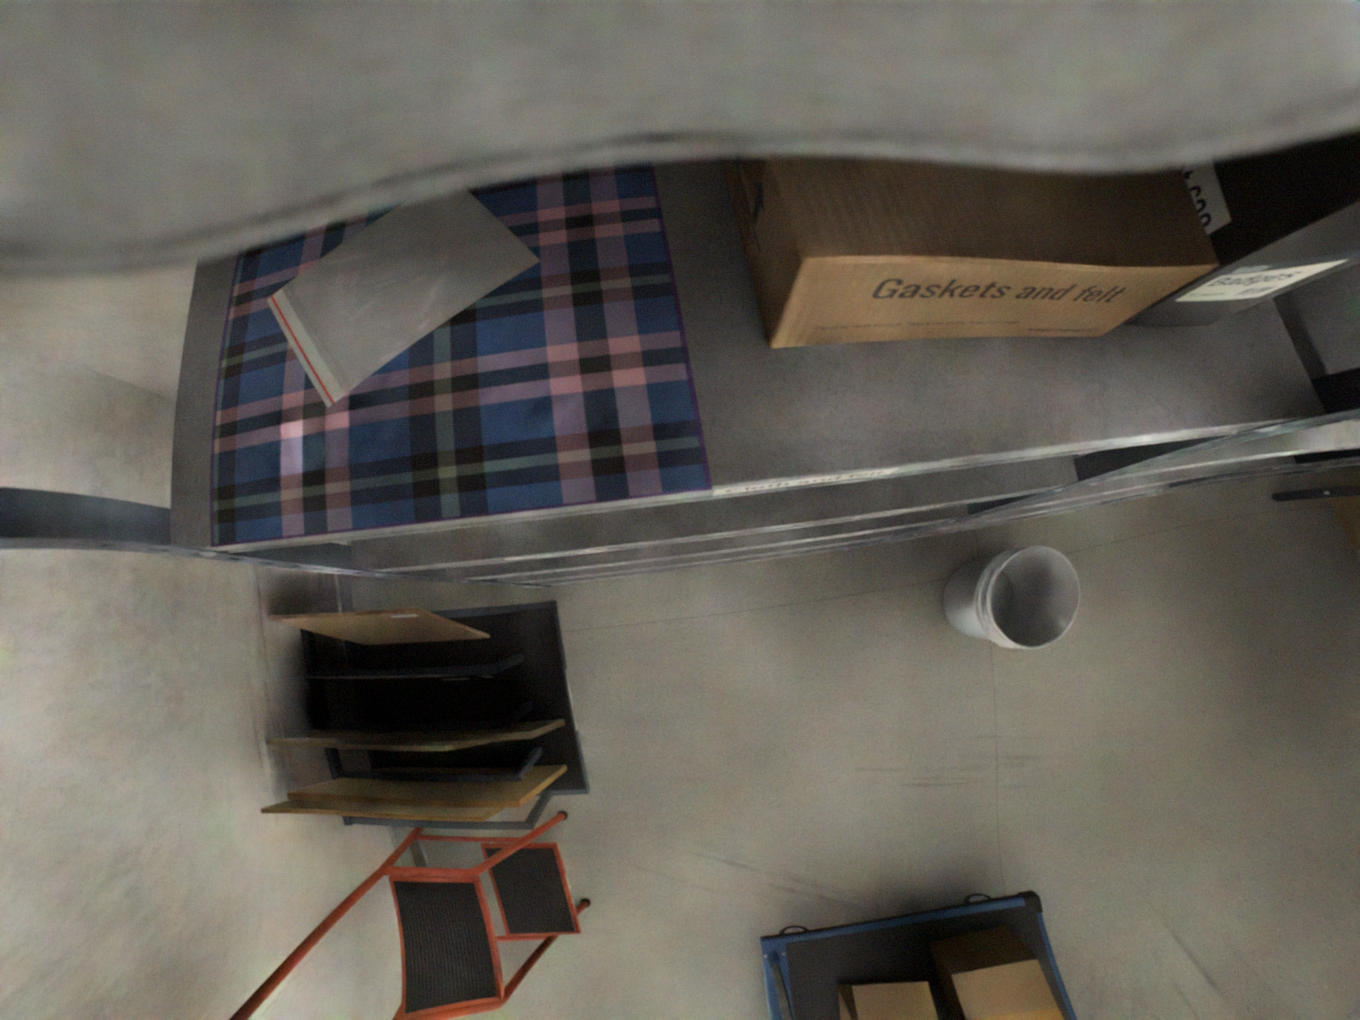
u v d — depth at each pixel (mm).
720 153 75
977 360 397
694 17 51
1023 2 52
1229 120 74
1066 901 1675
